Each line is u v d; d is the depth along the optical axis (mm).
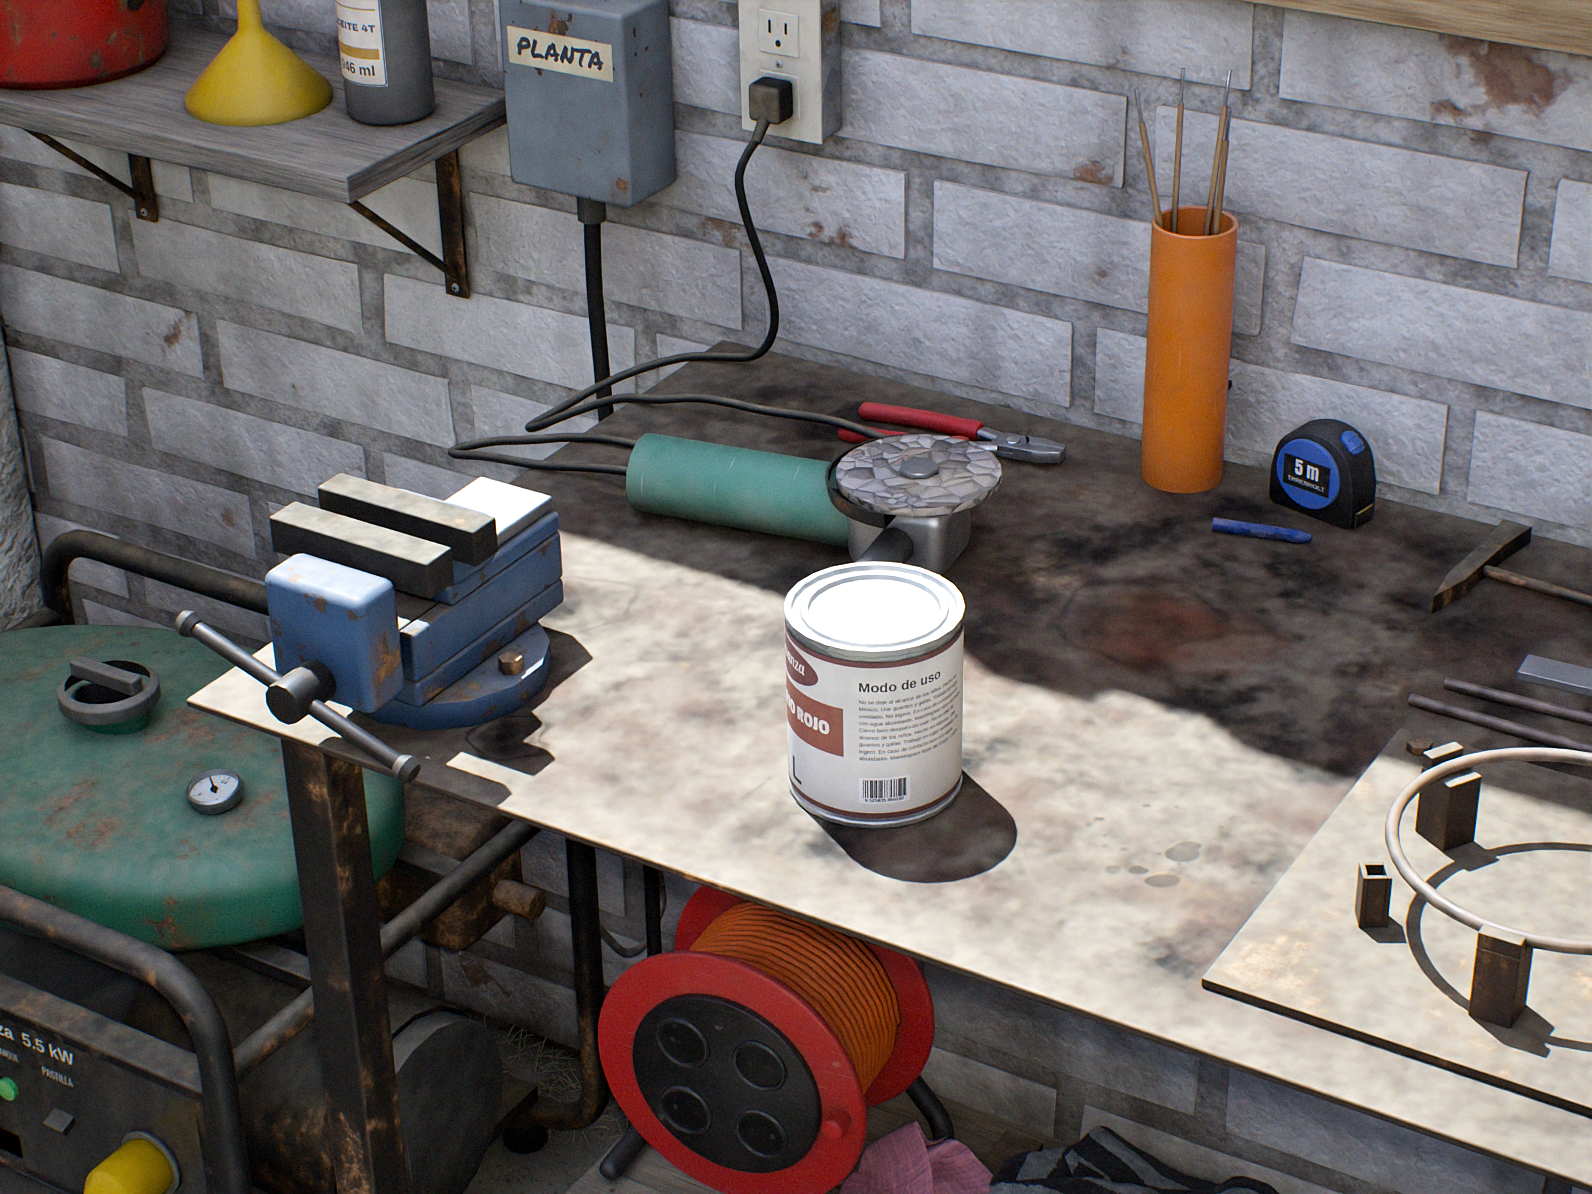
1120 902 1659
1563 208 1942
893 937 1634
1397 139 1988
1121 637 1921
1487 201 1969
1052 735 1817
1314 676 1873
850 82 2206
